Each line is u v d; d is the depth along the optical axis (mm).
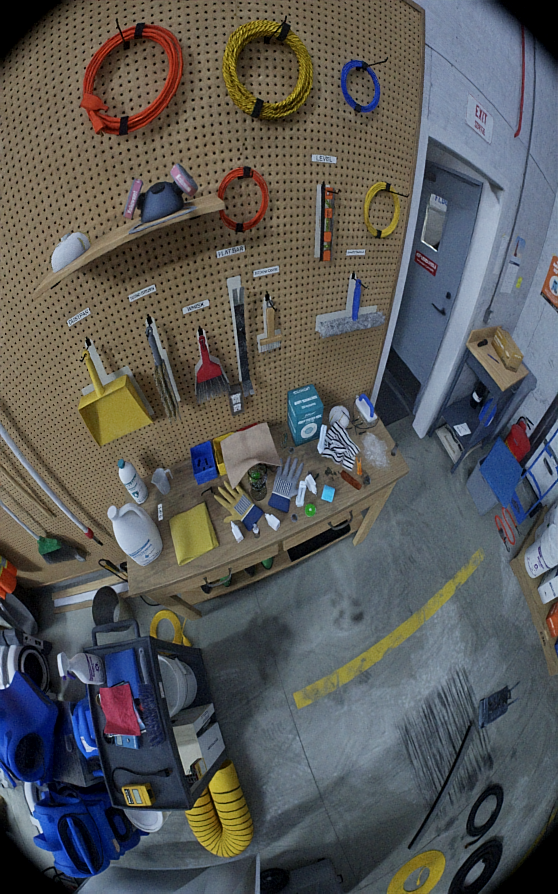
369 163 652
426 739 1047
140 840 594
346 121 535
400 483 2140
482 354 1577
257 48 322
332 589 1715
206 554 1014
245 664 1456
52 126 225
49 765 484
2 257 342
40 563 1269
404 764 982
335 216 770
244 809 827
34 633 1290
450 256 1574
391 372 2865
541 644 1111
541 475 1806
